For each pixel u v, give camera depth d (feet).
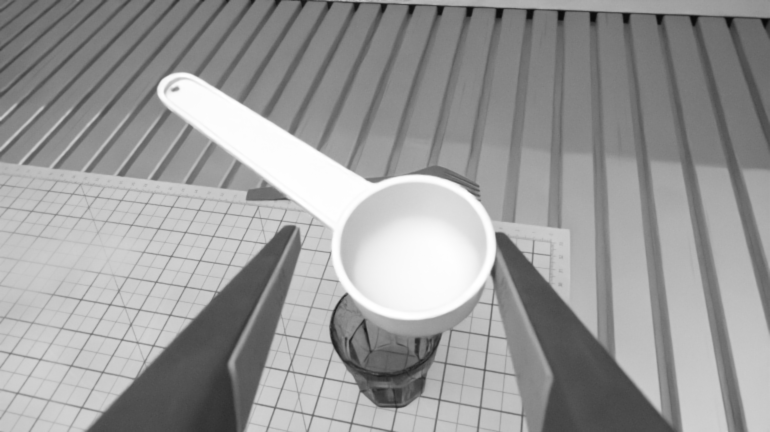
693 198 1.495
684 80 1.781
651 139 1.611
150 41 2.220
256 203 1.551
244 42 2.159
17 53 2.247
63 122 1.922
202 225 1.512
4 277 1.445
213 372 0.312
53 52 2.223
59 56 2.198
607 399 0.294
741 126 1.617
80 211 1.586
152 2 2.485
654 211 1.435
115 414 0.275
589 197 1.481
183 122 1.845
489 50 2.035
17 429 1.164
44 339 1.308
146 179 1.670
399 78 1.914
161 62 2.107
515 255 0.476
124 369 1.238
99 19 2.380
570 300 1.276
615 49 1.926
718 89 1.741
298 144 0.558
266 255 0.465
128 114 1.902
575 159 1.581
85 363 1.256
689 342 1.184
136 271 1.423
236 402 0.338
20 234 1.544
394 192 0.543
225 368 0.323
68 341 1.299
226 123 0.573
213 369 0.314
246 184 1.621
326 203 0.527
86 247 1.492
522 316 0.384
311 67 2.003
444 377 1.165
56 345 1.294
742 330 1.193
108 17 2.394
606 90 1.779
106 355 1.265
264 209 1.533
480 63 1.935
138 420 0.271
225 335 0.346
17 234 1.545
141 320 1.321
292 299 1.327
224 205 1.556
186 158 1.721
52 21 2.402
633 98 1.803
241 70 2.026
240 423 0.345
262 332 0.391
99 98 1.979
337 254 0.498
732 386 1.131
